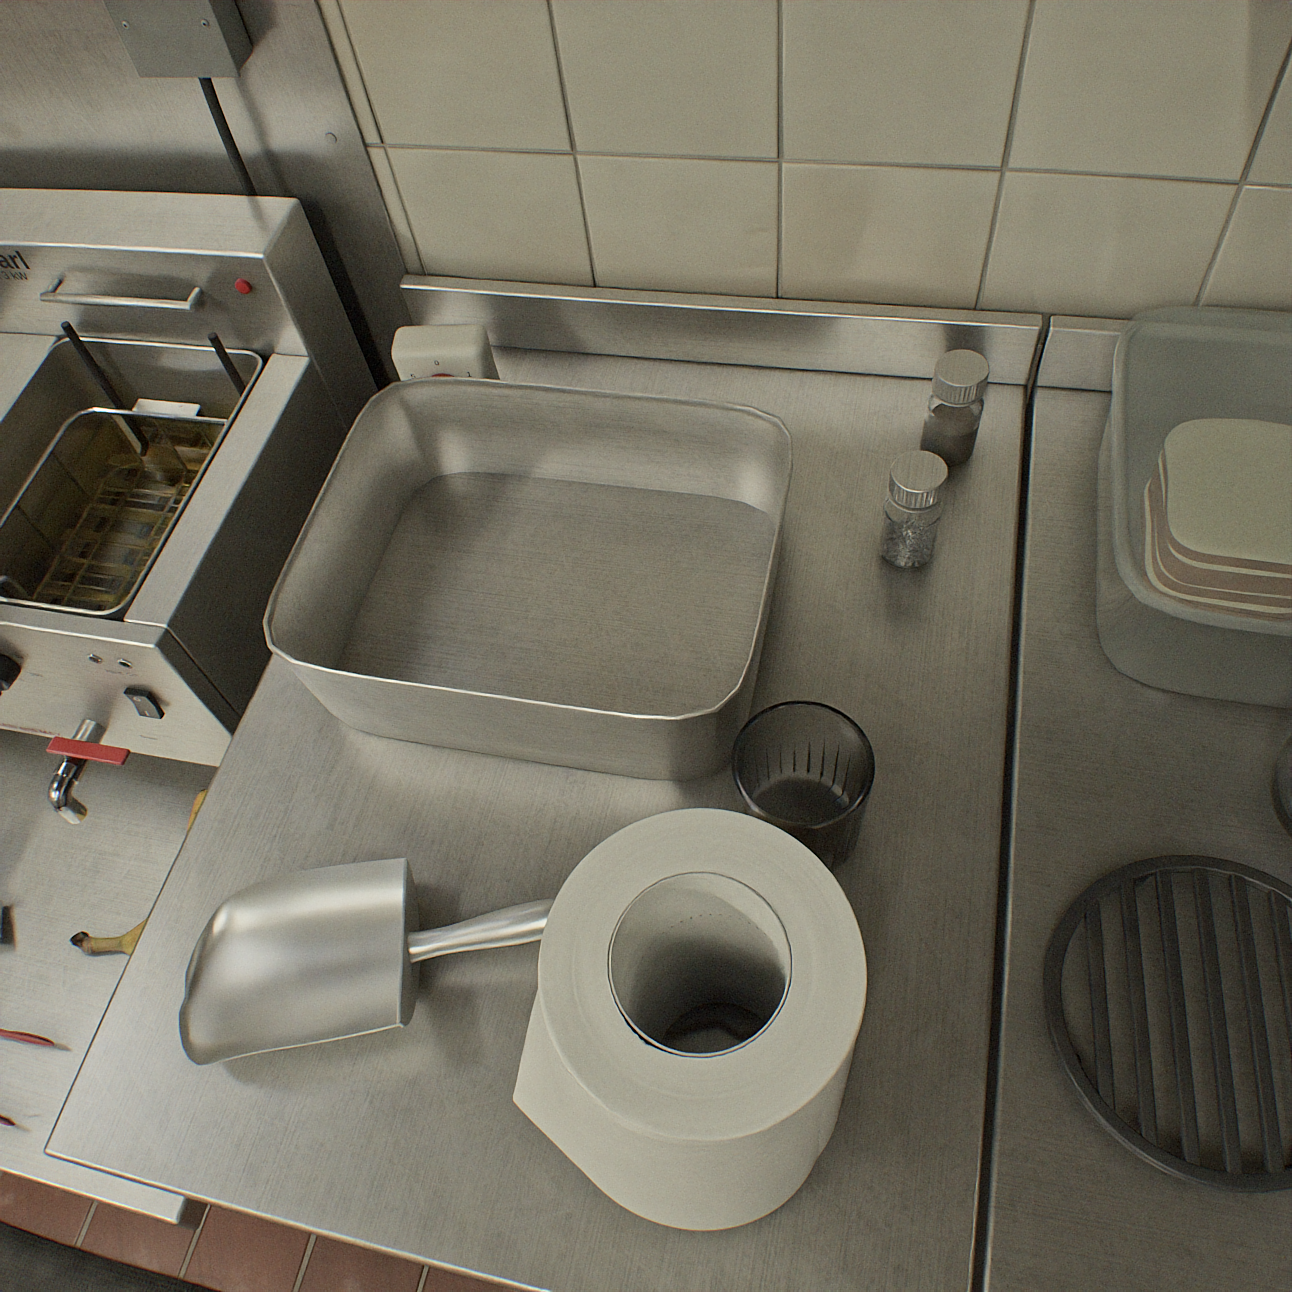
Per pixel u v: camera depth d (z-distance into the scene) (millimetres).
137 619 783
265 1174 618
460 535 855
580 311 915
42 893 1007
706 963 580
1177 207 750
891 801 697
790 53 723
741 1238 575
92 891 1003
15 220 899
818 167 787
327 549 776
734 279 885
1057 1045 592
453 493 880
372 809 735
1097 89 696
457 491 881
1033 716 719
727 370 924
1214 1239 549
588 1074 436
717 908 508
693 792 716
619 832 490
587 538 840
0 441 916
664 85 762
